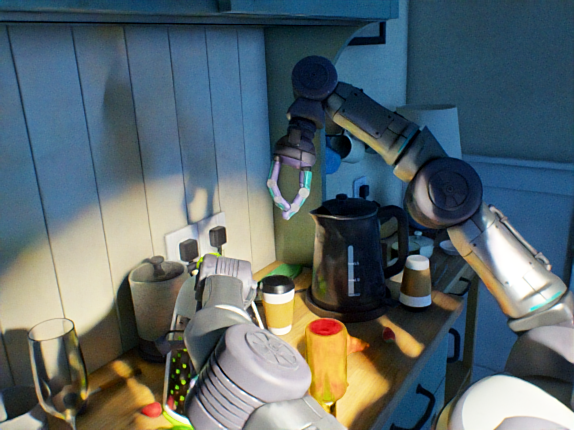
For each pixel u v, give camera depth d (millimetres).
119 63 847
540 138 1754
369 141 667
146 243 951
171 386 767
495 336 2042
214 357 420
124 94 864
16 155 727
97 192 850
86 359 876
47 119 757
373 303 1032
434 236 1741
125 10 508
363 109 661
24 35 712
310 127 668
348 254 995
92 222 847
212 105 1045
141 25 840
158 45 909
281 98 1177
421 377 1008
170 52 935
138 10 521
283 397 398
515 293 617
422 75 1915
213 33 1018
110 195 869
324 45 1081
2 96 699
